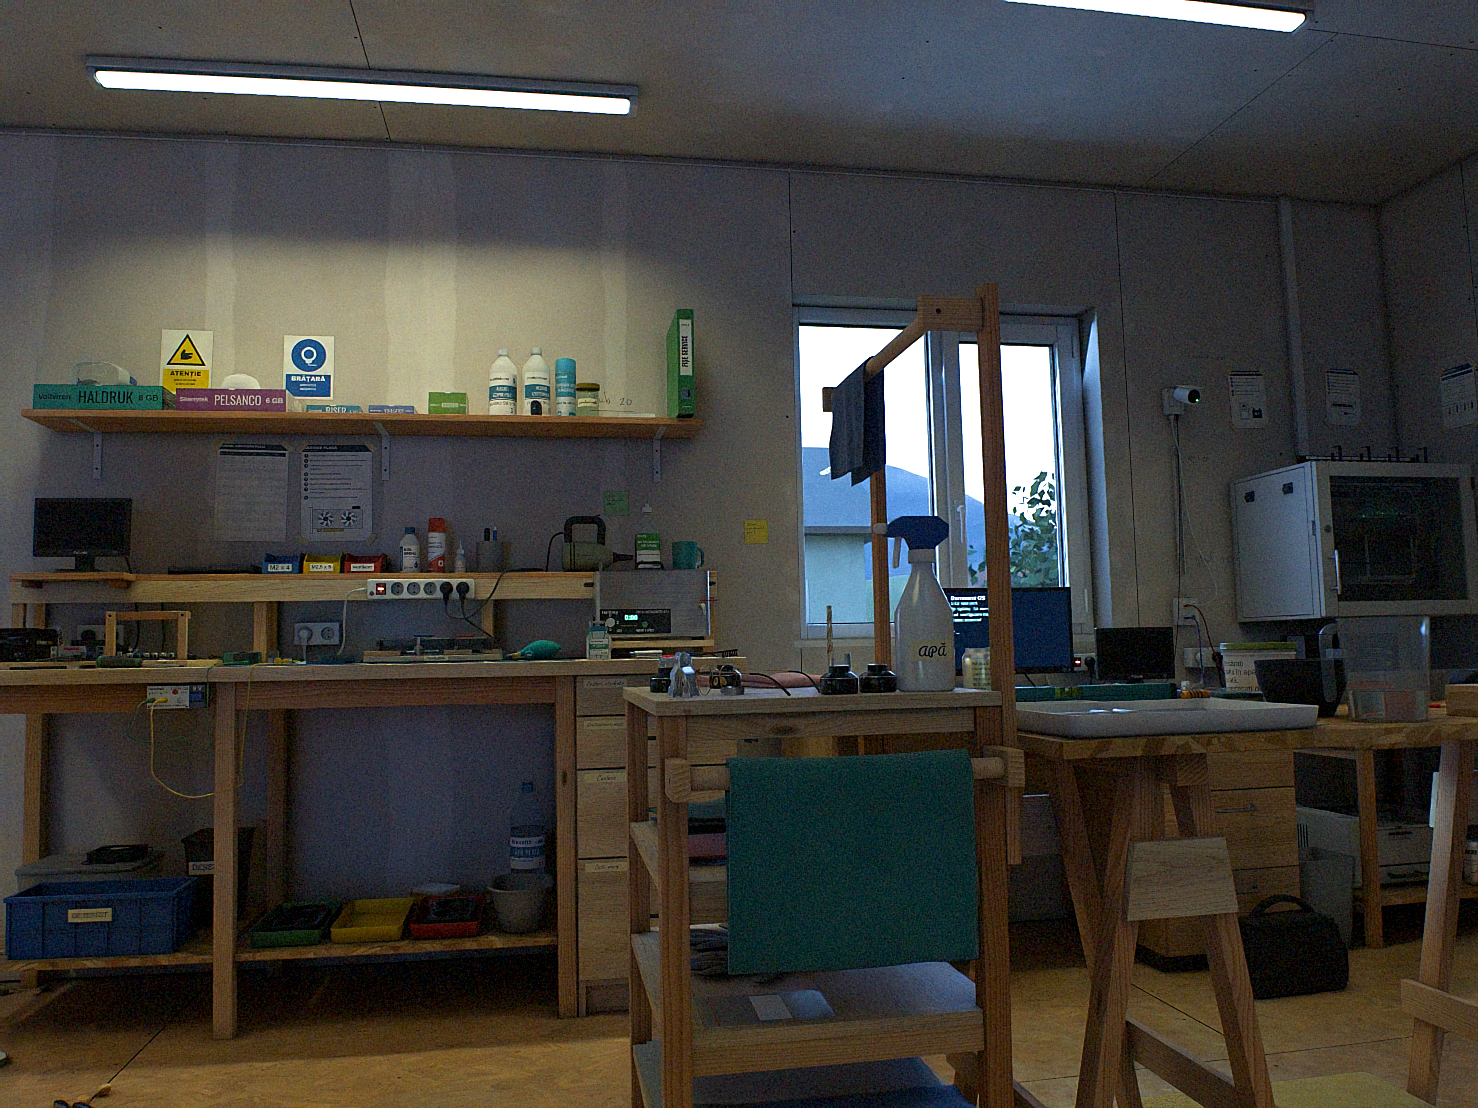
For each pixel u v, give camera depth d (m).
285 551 3.281
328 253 3.383
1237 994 1.432
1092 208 3.858
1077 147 3.574
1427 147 3.576
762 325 3.606
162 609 3.197
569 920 2.751
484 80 3.058
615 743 2.799
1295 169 3.750
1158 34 2.899
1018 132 3.464
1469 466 3.513
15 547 3.149
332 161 3.410
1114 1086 1.391
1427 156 3.645
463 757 3.317
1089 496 3.883
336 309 3.372
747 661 3.495
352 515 3.323
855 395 1.759
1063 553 3.864
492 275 3.466
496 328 3.453
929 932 1.273
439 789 3.296
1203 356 3.882
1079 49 2.973
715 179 3.624
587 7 2.741
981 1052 1.369
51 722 3.123
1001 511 1.419
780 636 3.521
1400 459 3.652
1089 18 2.822
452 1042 2.564
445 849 3.283
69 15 2.690
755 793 1.248
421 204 3.447
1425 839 3.350
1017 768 1.310
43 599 2.992
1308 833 3.488
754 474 3.555
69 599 3.004
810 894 1.248
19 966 2.534
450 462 3.390
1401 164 3.709
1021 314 3.910
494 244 3.476
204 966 3.136
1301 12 2.731
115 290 3.262
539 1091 2.267
